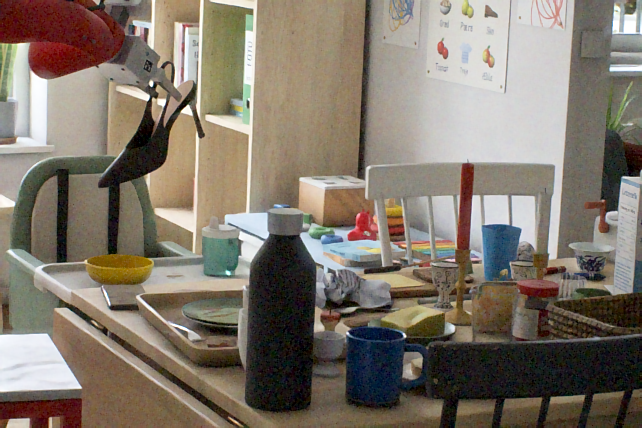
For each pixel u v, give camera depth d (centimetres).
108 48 266.9
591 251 321.0
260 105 490.2
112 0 284.1
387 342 229.7
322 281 297.1
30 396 251.2
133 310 280.1
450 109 463.4
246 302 254.4
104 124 601.9
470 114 454.4
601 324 250.4
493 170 361.8
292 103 494.6
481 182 361.6
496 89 442.1
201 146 527.0
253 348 227.7
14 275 344.5
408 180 354.7
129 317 275.3
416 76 479.0
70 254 351.4
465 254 280.0
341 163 505.3
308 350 228.3
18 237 348.2
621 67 708.4
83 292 291.2
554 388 212.3
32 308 334.5
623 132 703.3
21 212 348.2
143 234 360.3
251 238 474.3
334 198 474.8
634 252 284.3
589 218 423.8
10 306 349.0
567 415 238.6
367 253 424.3
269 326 225.7
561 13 415.1
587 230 424.1
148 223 360.7
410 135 483.3
